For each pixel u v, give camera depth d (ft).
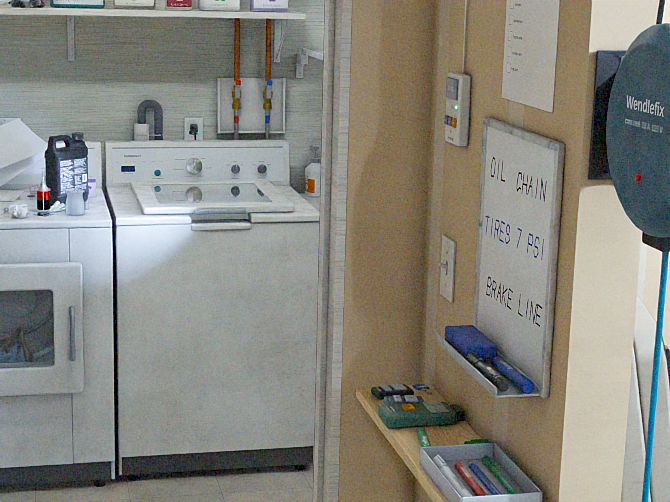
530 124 6.545
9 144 15.125
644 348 6.566
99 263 13.731
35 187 15.076
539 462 6.533
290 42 16.334
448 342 7.184
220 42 16.139
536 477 6.577
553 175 6.165
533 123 6.505
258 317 14.356
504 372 6.637
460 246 7.674
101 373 13.994
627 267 6.111
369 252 8.311
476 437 7.382
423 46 8.097
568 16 6.049
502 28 6.902
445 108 7.891
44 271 13.514
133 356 14.134
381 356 8.484
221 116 16.315
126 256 13.879
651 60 5.282
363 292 8.360
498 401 7.098
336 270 8.289
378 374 8.507
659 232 5.335
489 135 7.057
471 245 7.479
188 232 13.974
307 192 16.576
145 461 14.480
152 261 13.954
